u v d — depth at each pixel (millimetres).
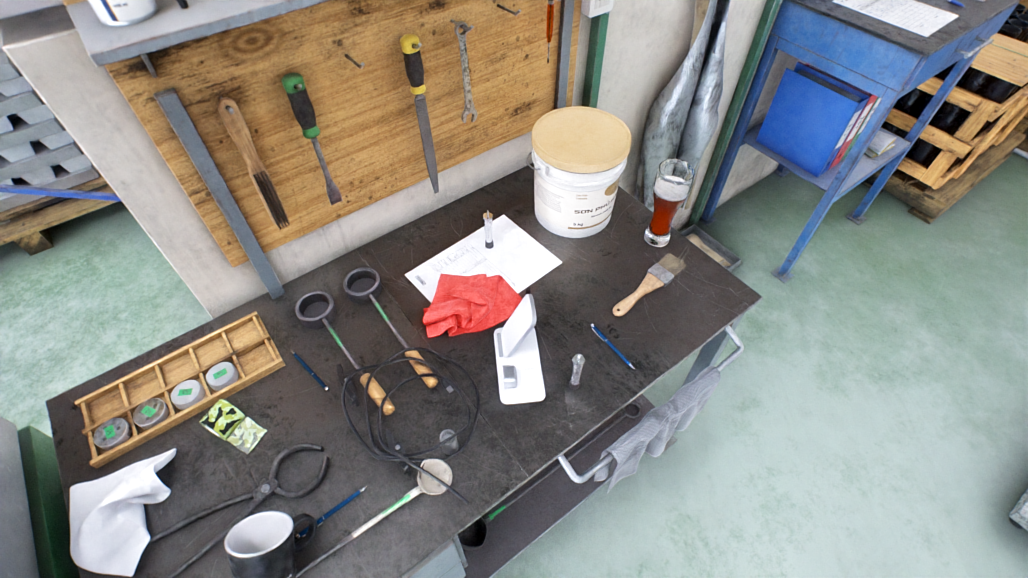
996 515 1658
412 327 1118
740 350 1147
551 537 1615
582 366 965
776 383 1948
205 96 828
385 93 1024
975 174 2506
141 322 2109
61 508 969
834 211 2529
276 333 1107
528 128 1340
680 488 1709
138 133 819
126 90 758
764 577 1547
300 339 1098
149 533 860
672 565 1567
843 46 1636
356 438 964
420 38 995
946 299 2196
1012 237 2424
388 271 1214
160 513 879
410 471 911
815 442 1806
